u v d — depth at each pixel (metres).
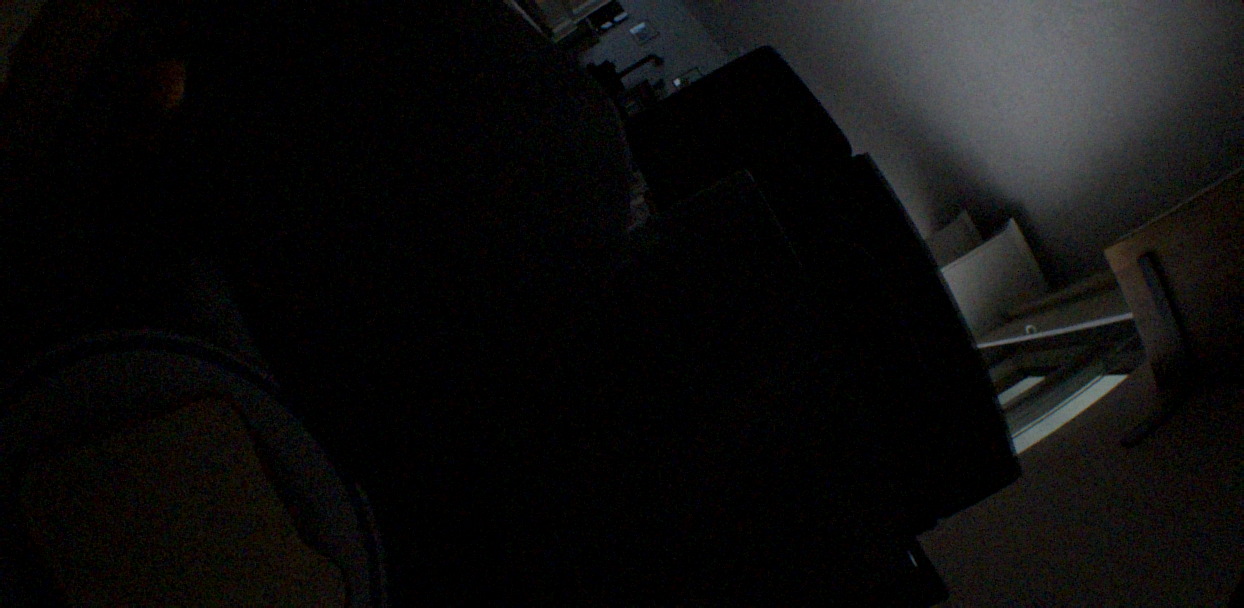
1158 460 0.142
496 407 0.060
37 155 0.069
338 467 0.172
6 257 0.059
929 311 0.198
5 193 0.054
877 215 0.222
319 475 0.162
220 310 0.161
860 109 2.645
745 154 0.269
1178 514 0.086
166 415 0.094
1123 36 0.443
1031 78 0.921
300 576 0.112
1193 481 0.089
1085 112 0.732
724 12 4.527
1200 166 0.339
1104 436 0.242
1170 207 0.492
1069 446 0.286
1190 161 0.371
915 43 1.543
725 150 0.277
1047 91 0.871
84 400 0.077
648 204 0.362
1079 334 0.793
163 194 0.144
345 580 0.127
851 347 0.217
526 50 0.050
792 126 0.257
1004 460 0.158
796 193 0.251
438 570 0.205
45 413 0.060
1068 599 0.123
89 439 0.064
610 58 6.984
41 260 0.076
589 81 0.052
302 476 0.155
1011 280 1.304
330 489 0.163
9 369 0.053
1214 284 0.118
